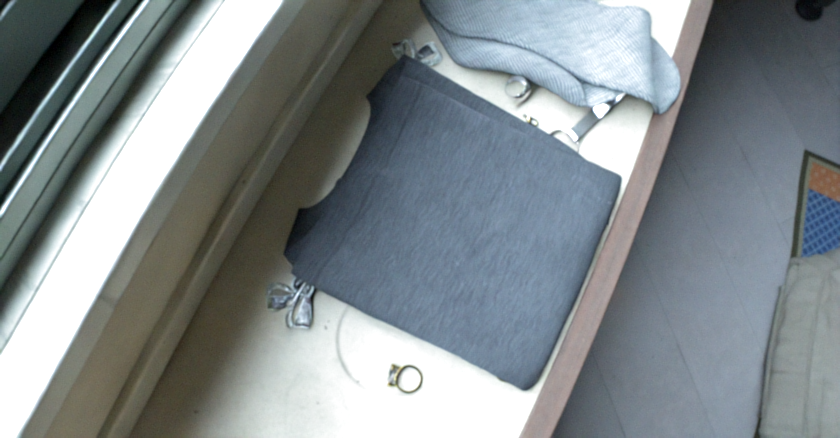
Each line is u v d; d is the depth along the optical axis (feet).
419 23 1.334
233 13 0.792
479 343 1.077
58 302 0.669
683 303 3.626
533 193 1.191
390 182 1.173
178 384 1.091
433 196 1.164
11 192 0.669
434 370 1.114
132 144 0.732
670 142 3.953
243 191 1.096
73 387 0.799
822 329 3.067
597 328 1.141
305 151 1.237
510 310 1.118
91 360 0.822
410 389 1.103
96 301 0.679
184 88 0.757
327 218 1.170
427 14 1.331
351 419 1.084
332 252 1.127
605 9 1.327
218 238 1.073
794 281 3.388
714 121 4.014
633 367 3.505
